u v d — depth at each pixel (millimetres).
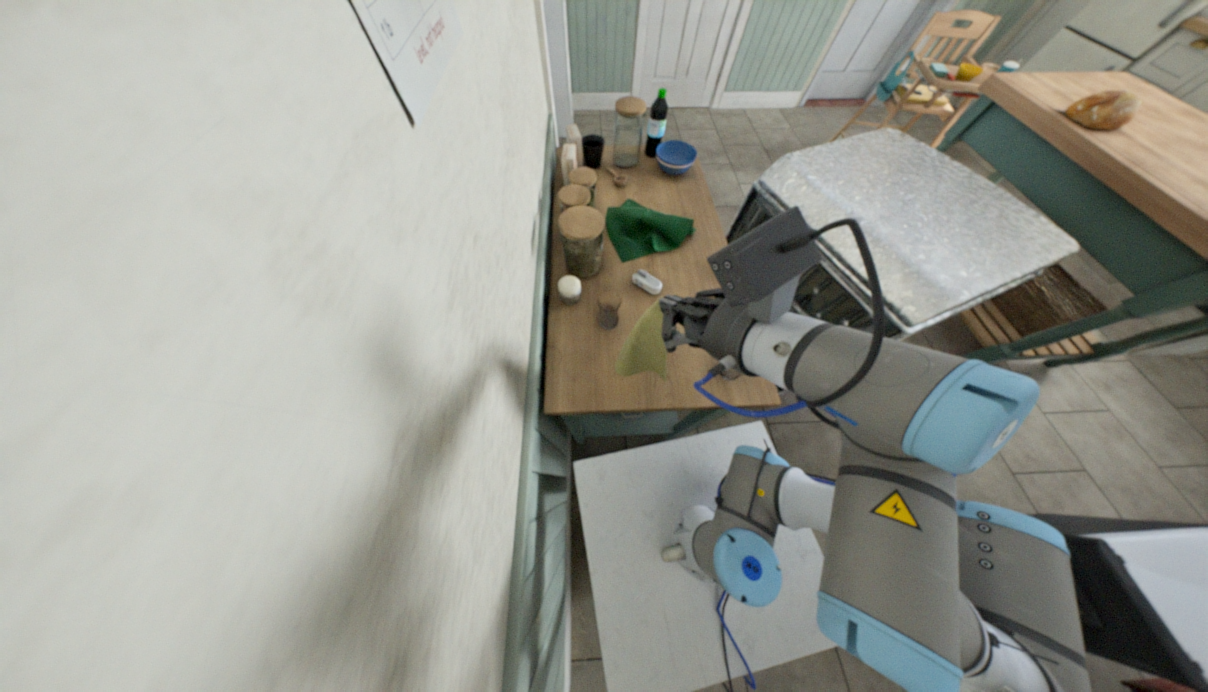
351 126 164
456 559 270
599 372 690
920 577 164
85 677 74
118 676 79
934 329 1817
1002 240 818
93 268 77
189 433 94
